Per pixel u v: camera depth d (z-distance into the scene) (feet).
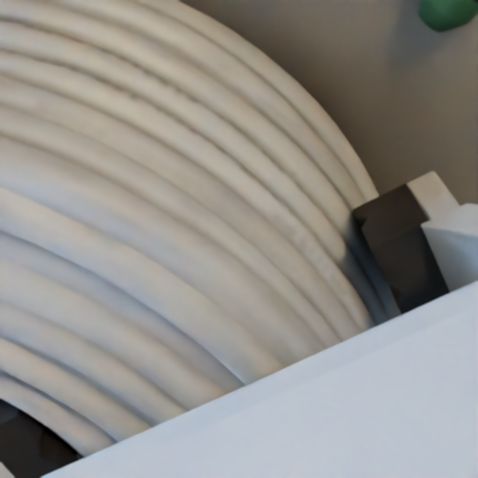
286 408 0.261
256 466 0.247
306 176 0.396
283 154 0.388
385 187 0.485
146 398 0.372
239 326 0.345
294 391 0.265
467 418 0.218
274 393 0.271
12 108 0.319
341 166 0.420
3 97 0.325
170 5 0.380
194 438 0.273
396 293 0.395
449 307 0.260
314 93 0.445
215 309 0.339
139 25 0.366
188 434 0.276
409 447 0.221
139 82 0.352
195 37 0.373
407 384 0.241
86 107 0.333
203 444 0.268
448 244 0.356
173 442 0.277
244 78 0.383
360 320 0.412
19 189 0.311
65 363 0.379
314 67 0.431
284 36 0.420
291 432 0.251
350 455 0.231
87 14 0.361
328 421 0.246
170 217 0.320
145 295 0.330
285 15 0.410
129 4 0.364
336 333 0.392
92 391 0.389
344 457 0.231
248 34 0.423
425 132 0.449
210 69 0.378
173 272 0.329
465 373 0.231
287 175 0.385
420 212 0.374
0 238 0.327
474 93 0.422
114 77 0.350
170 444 0.277
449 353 0.241
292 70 0.436
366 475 0.222
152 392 0.372
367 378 0.252
